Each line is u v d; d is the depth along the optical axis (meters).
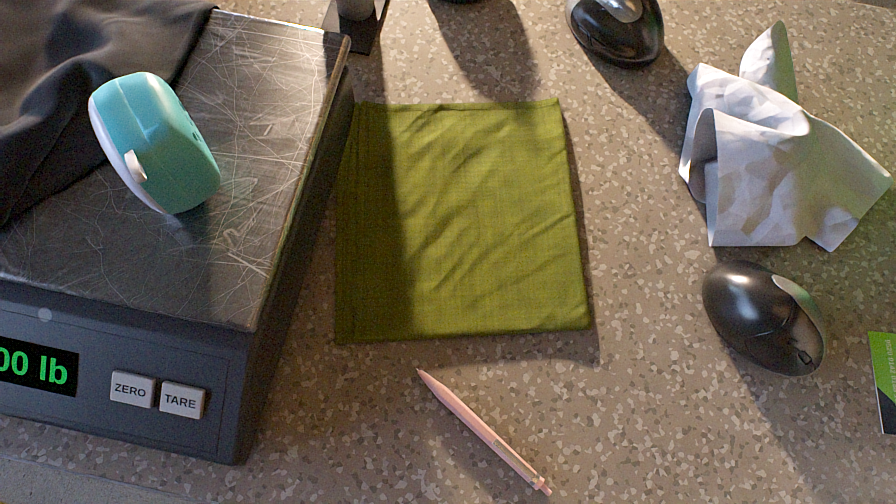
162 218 0.396
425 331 0.481
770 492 0.454
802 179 0.491
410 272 0.500
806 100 0.584
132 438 0.415
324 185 0.485
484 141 0.547
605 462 0.457
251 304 0.378
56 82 0.401
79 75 0.407
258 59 0.444
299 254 0.455
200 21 0.450
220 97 0.431
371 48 0.583
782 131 0.506
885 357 0.494
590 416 0.469
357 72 0.575
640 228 0.528
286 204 0.403
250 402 0.411
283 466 0.447
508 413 0.467
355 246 0.508
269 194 0.406
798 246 0.528
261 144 0.419
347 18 0.591
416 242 0.509
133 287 0.379
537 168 0.539
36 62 0.431
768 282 0.459
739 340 0.474
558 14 0.610
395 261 0.503
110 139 0.332
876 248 0.531
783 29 0.542
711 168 0.528
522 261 0.507
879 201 0.548
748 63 0.550
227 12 0.459
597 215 0.531
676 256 0.520
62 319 0.402
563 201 0.525
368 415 0.462
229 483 0.441
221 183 0.407
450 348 0.484
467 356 0.482
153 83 0.347
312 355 0.477
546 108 0.562
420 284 0.496
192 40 0.444
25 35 0.438
